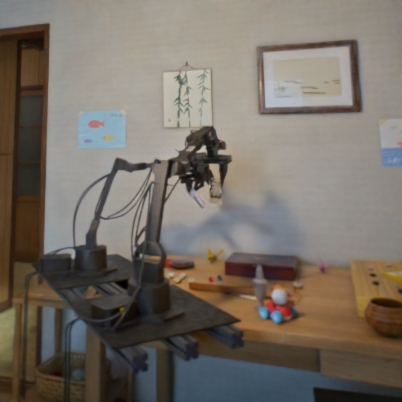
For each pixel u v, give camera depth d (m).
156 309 1.305
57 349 2.338
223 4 2.350
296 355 1.337
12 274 3.766
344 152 2.057
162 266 1.356
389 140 2.001
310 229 2.060
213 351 1.417
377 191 1.990
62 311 2.415
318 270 1.938
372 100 2.048
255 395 2.041
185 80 2.353
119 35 2.531
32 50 5.549
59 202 2.512
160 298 1.317
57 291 1.656
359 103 2.045
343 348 1.253
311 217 2.066
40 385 2.053
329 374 1.287
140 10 2.508
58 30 2.673
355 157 2.039
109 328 1.207
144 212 2.338
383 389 1.881
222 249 2.088
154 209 1.439
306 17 2.198
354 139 2.051
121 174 2.410
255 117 2.214
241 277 1.849
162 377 2.089
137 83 2.453
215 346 1.417
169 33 2.430
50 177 2.553
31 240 5.210
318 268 1.969
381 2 2.093
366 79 2.069
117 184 2.410
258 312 1.464
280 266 1.815
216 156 1.788
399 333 1.243
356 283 1.544
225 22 2.333
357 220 2.001
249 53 2.268
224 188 2.217
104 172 2.445
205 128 1.765
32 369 2.697
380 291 1.458
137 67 2.466
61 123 2.578
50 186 2.545
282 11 2.242
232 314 1.449
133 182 2.381
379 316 1.265
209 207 2.228
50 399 2.023
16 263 5.137
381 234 1.962
